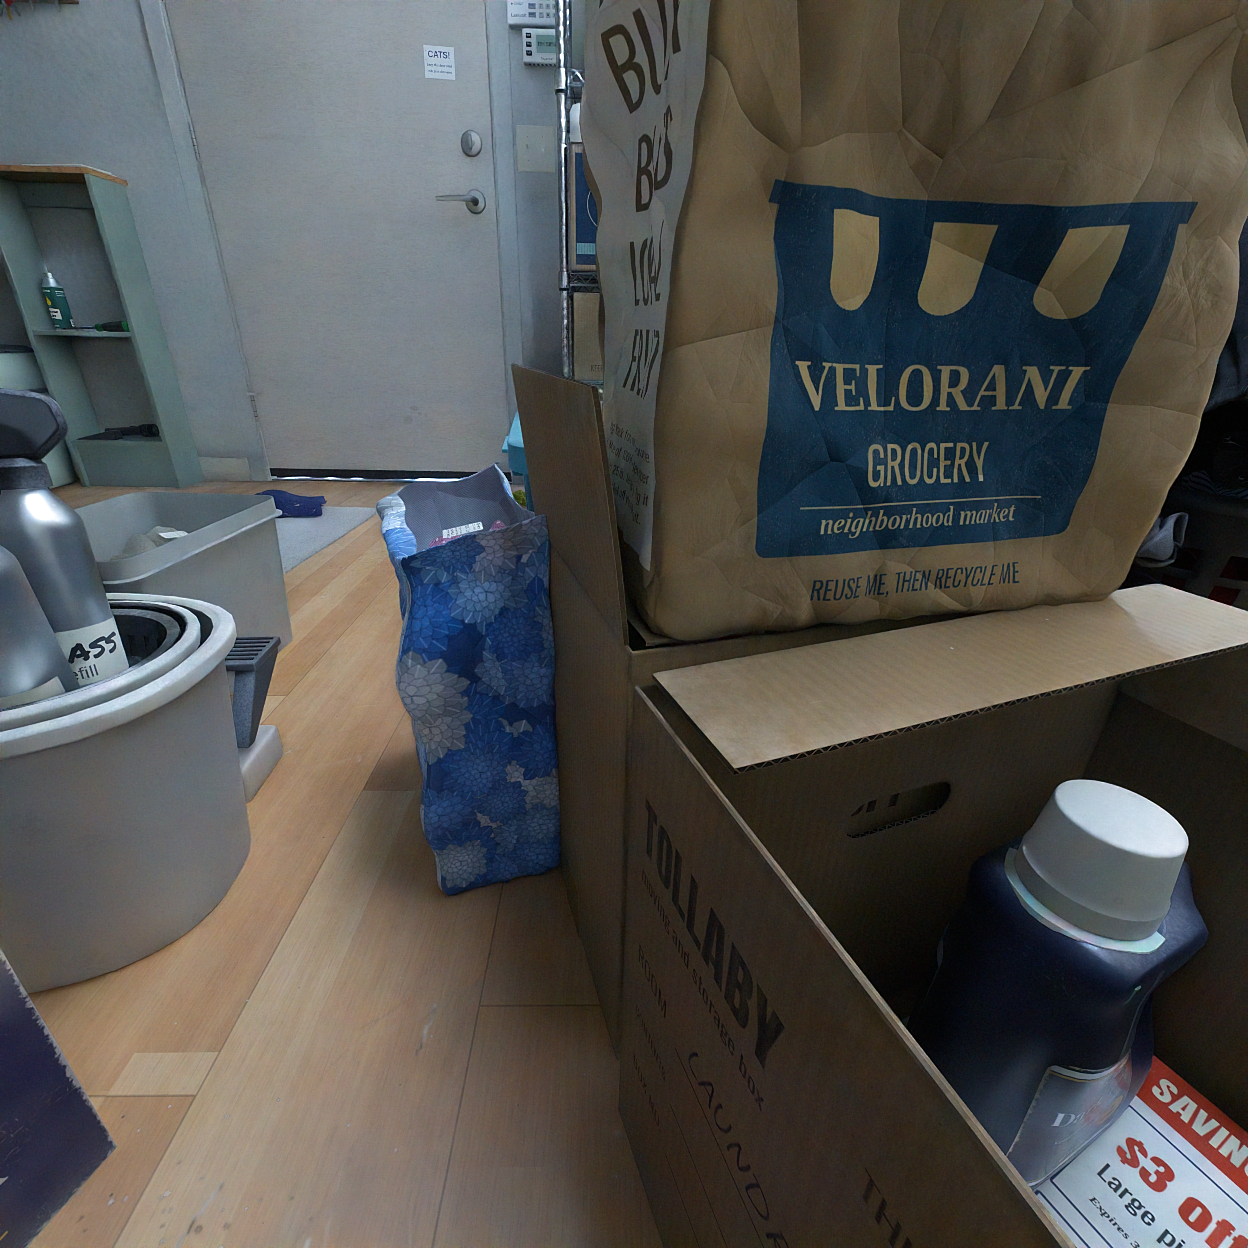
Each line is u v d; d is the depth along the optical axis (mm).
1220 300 299
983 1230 126
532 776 568
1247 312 688
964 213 279
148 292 1969
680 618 308
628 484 361
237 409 2155
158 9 1699
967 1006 340
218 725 554
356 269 1987
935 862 454
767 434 284
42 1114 362
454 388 2149
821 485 305
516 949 552
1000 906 326
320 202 1907
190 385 2127
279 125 1823
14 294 1864
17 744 400
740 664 295
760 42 218
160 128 1820
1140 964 287
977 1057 339
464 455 2249
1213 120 273
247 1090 445
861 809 433
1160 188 270
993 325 306
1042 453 336
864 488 308
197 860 547
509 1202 391
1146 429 326
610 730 368
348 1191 394
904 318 300
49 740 410
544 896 605
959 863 468
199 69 1765
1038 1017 310
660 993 308
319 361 2103
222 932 561
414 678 491
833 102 236
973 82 249
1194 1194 369
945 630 335
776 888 186
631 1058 381
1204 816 410
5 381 1915
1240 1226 356
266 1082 450
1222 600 889
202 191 1882
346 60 1762
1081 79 245
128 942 519
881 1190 157
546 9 1701
